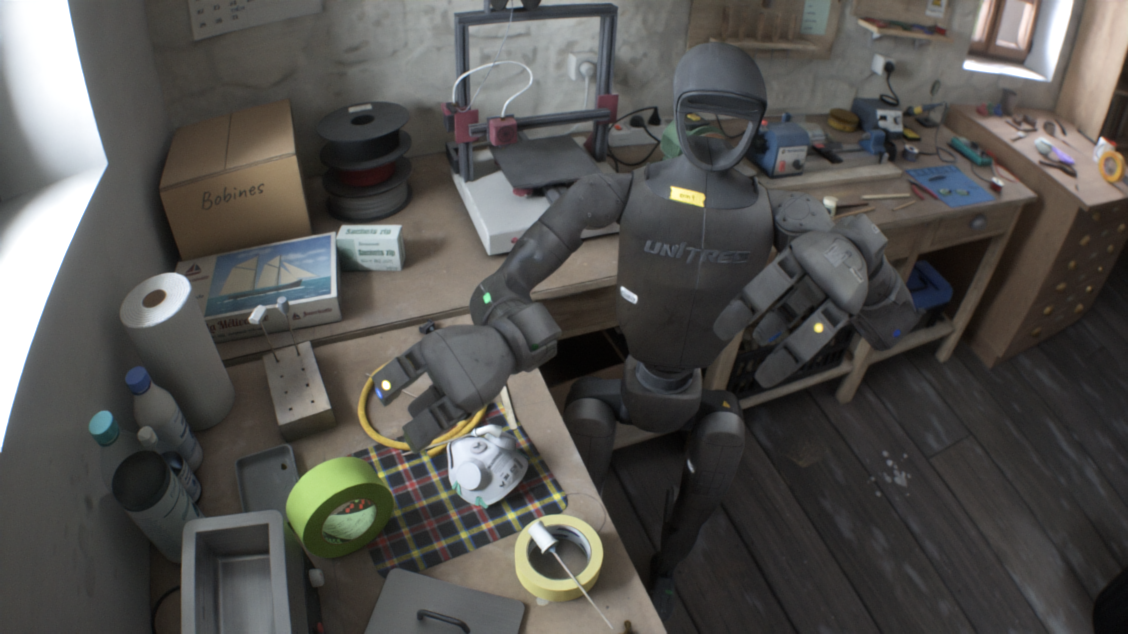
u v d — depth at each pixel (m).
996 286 2.056
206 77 1.191
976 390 2.080
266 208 1.120
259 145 1.097
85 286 0.695
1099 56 1.968
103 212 0.790
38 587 0.407
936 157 1.747
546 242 0.815
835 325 0.518
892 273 0.651
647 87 1.638
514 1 1.356
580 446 1.091
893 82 1.916
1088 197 1.606
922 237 1.565
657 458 1.858
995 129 1.923
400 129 1.342
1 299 0.569
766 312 2.046
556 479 0.860
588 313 1.283
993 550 1.568
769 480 1.799
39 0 0.596
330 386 0.965
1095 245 1.890
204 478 0.814
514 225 1.199
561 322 1.272
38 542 0.436
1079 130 2.148
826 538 1.644
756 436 1.925
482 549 0.774
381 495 0.735
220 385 0.877
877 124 1.713
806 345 0.510
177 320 0.757
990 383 2.109
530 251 0.817
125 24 0.897
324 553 0.715
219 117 1.212
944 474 1.796
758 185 0.827
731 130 1.721
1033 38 2.253
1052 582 1.444
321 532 0.692
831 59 1.766
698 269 0.819
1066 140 2.021
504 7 1.051
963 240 1.674
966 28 1.846
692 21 1.520
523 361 0.628
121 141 0.890
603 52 1.232
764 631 1.441
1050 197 1.714
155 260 1.035
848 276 0.524
